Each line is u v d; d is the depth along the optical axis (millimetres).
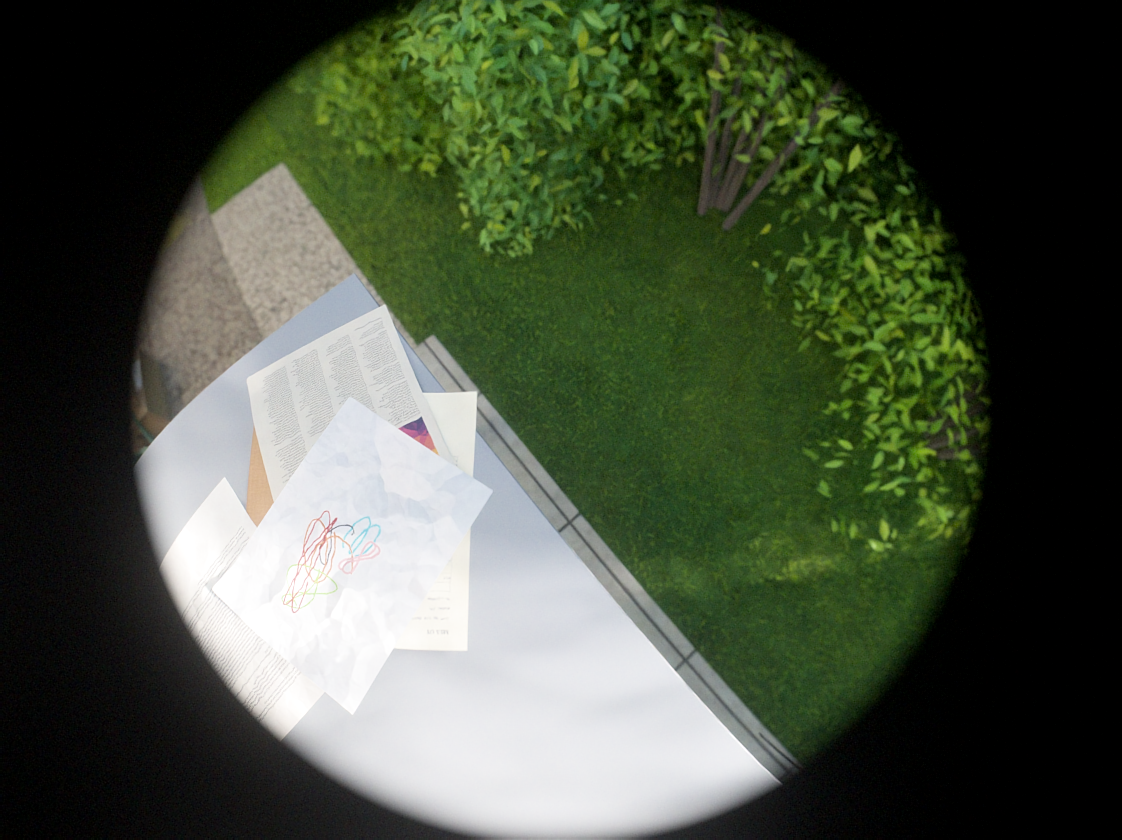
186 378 1296
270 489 415
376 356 470
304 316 494
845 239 1055
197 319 1382
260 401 452
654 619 1036
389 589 381
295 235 1500
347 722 341
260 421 441
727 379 1256
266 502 410
